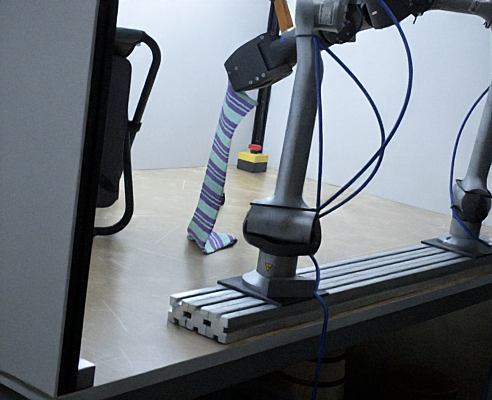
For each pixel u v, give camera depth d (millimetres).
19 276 1172
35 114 1135
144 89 1966
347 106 2908
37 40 1125
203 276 1752
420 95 2753
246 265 1871
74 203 1103
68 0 1088
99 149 1114
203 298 1482
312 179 3004
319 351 1518
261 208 1546
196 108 2867
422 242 2104
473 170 2070
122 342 1361
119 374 1245
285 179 1541
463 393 3462
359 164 2893
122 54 1941
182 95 2807
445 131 2711
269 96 3081
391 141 2821
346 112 2911
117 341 1362
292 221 1529
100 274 1673
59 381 1148
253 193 2629
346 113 2911
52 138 1119
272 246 1540
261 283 1535
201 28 2806
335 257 2039
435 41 2713
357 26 1763
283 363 1543
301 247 1531
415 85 2761
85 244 1132
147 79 1950
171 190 2506
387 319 1788
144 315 1490
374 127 2853
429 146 2745
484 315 3393
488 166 2069
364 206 2675
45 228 1136
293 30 1803
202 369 1379
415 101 2764
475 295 2081
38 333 1156
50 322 1141
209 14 2819
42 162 1133
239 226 2202
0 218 1188
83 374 1179
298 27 1537
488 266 2106
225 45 2905
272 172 3028
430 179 2749
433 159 2739
